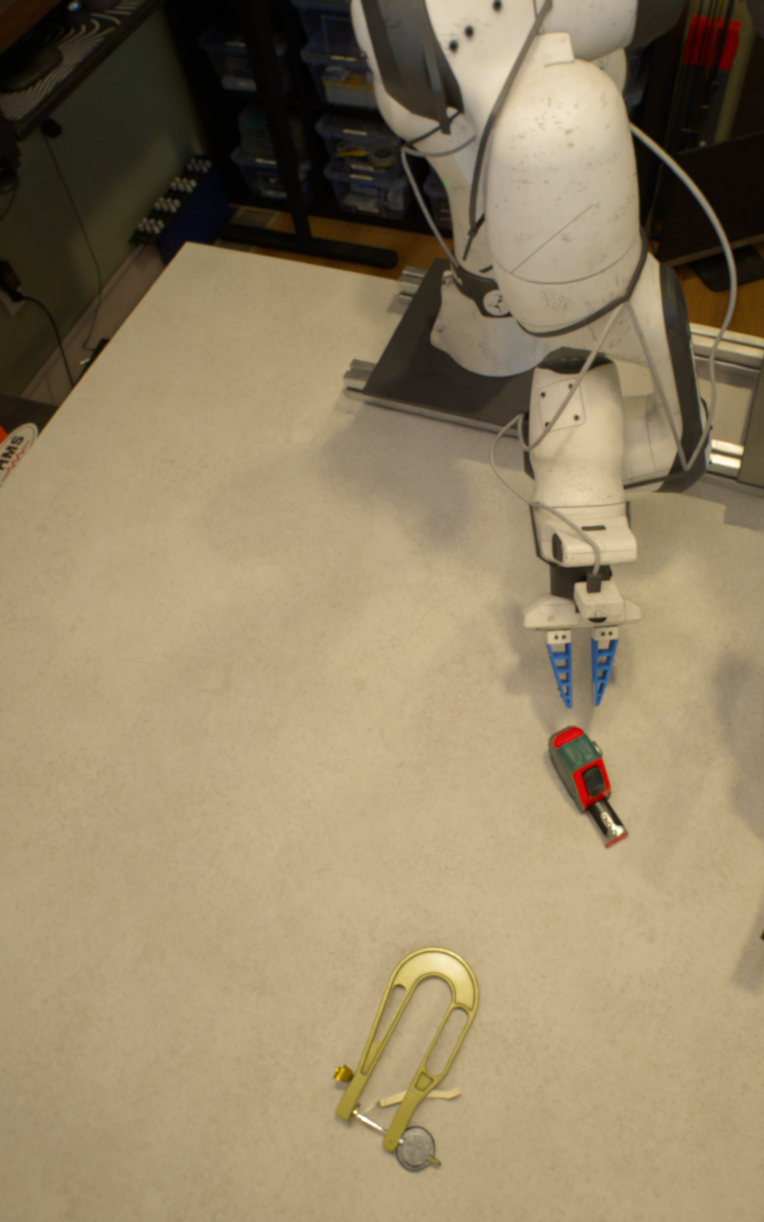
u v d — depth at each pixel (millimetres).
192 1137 685
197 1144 682
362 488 1007
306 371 1105
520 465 1016
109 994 741
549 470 683
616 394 668
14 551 981
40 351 2137
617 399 670
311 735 856
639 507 980
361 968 747
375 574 947
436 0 437
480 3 436
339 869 790
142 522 994
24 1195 666
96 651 911
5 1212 660
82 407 1090
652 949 746
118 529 991
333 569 952
